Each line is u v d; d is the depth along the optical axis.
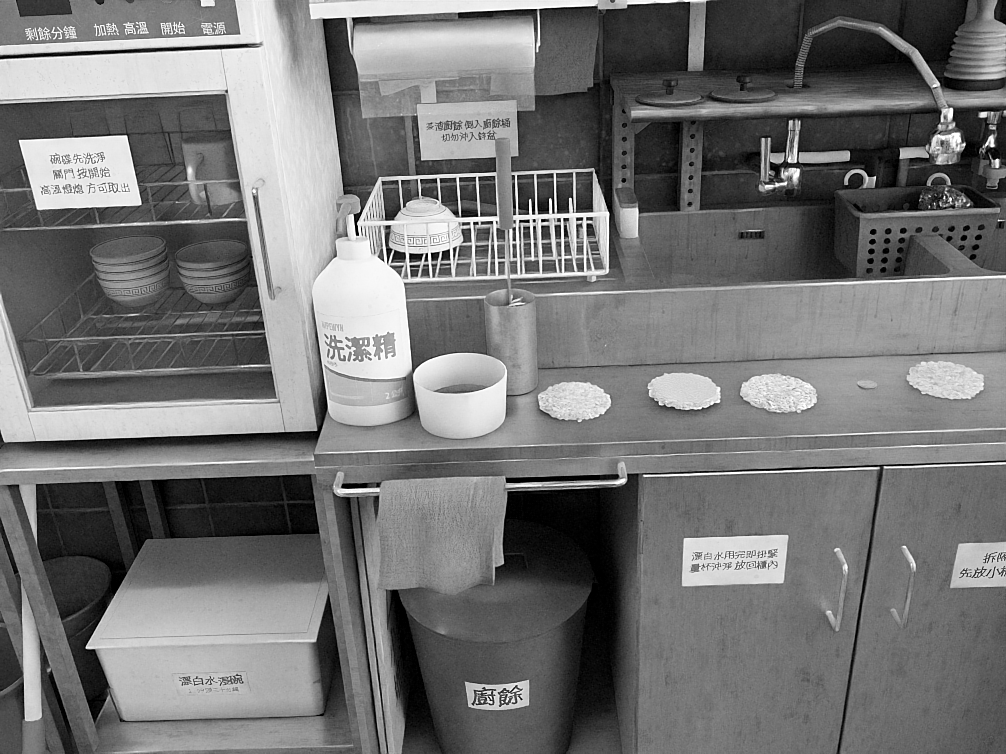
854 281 1.281
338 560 1.254
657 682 1.319
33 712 1.471
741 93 1.301
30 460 1.333
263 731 1.584
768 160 1.405
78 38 1.100
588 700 1.691
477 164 1.596
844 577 1.189
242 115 1.139
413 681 1.721
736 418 1.189
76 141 1.153
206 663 1.546
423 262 1.381
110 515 1.912
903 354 1.327
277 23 1.188
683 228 1.605
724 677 1.315
